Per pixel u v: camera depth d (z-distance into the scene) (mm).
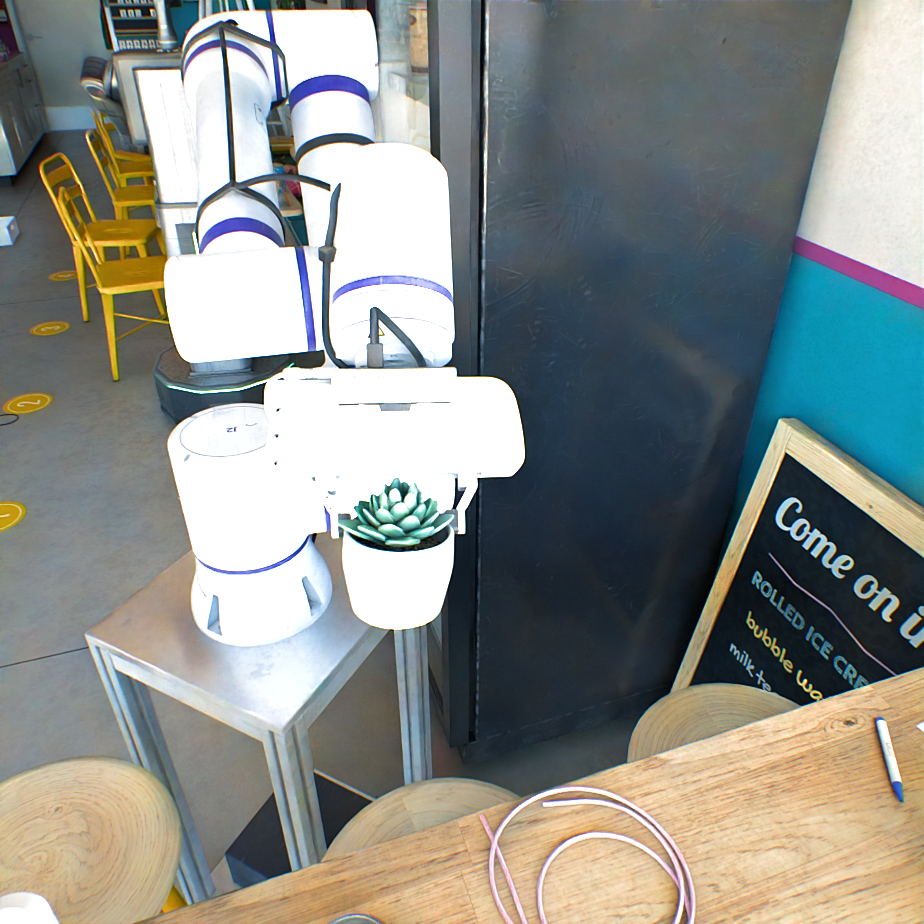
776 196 1267
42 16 8541
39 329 4091
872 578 1271
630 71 1076
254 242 725
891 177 1167
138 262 3668
